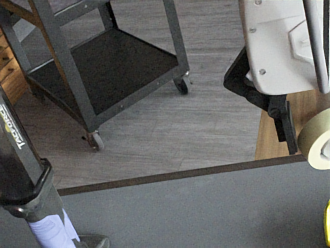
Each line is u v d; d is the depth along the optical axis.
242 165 0.724
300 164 0.700
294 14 0.344
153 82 2.211
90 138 2.161
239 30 2.789
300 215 0.632
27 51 3.207
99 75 2.368
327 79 0.358
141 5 3.362
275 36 0.356
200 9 3.108
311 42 0.334
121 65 2.395
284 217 0.635
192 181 0.722
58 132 2.420
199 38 2.825
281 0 0.341
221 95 2.347
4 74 2.604
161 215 0.685
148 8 3.299
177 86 2.438
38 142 2.393
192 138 2.150
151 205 0.704
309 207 0.638
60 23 1.833
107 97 2.200
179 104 2.369
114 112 2.144
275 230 0.622
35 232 0.544
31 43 3.288
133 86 2.222
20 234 0.720
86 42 2.673
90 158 2.205
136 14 3.269
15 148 0.483
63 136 2.384
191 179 0.726
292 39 0.354
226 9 3.025
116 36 2.648
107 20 2.722
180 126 2.235
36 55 3.133
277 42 0.358
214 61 2.597
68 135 2.381
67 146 2.314
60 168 2.200
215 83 2.437
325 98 0.938
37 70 2.548
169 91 2.476
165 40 2.900
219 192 0.693
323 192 0.652
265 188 0.679
